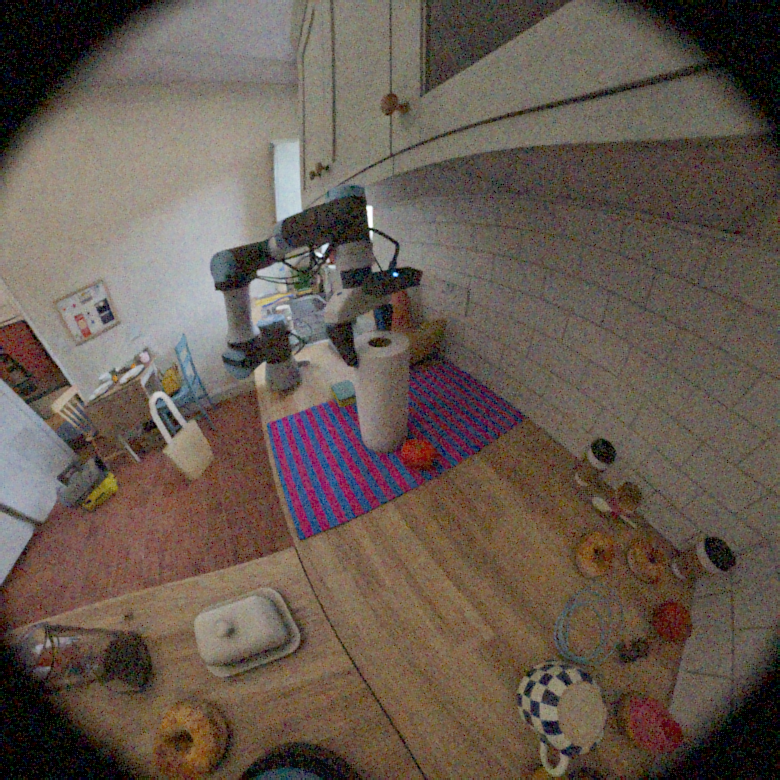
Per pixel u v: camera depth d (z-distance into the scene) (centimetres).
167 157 68.0
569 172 17.1
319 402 64.4
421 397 65.4
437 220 60.6
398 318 83.4
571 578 26.2
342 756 8.4
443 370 76.1
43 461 73.4
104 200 56.9
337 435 54.4
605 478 40.6
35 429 71.4
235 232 138.2
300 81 32.7
